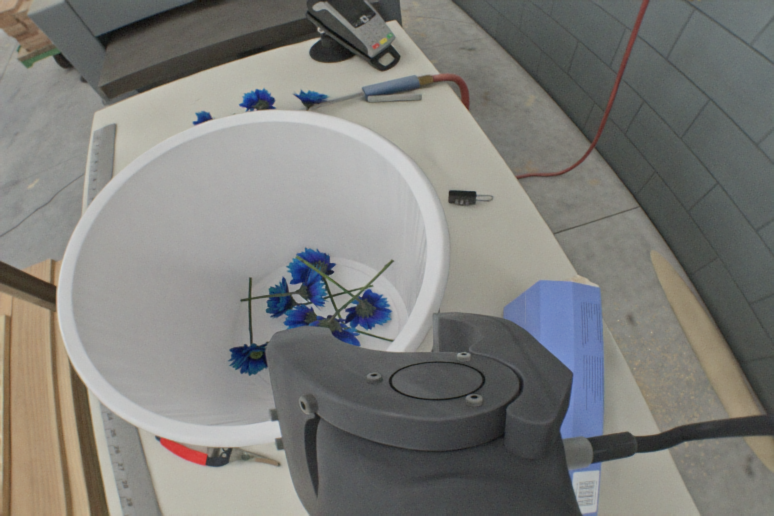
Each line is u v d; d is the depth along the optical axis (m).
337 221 0.452
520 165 1.624
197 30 0.837
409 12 2.210
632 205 1.502
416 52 0.731
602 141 1.573
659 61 1.079
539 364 0.114
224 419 0.258
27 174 1.900
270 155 0.359
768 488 0.986
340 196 0.400
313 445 0.126
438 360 0.122
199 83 0.749
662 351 1.238
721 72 0.887
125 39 0.870
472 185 0.581
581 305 0.375
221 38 0.805
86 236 0.286
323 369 0.119
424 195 0.270
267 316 0.512
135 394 0.241
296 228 0.476
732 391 1.119
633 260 1.399
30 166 1.928
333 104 0.679
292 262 0.503
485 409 0.091
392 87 0.658
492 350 0.127
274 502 0.409
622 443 0.104
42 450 0.792
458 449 0.091
